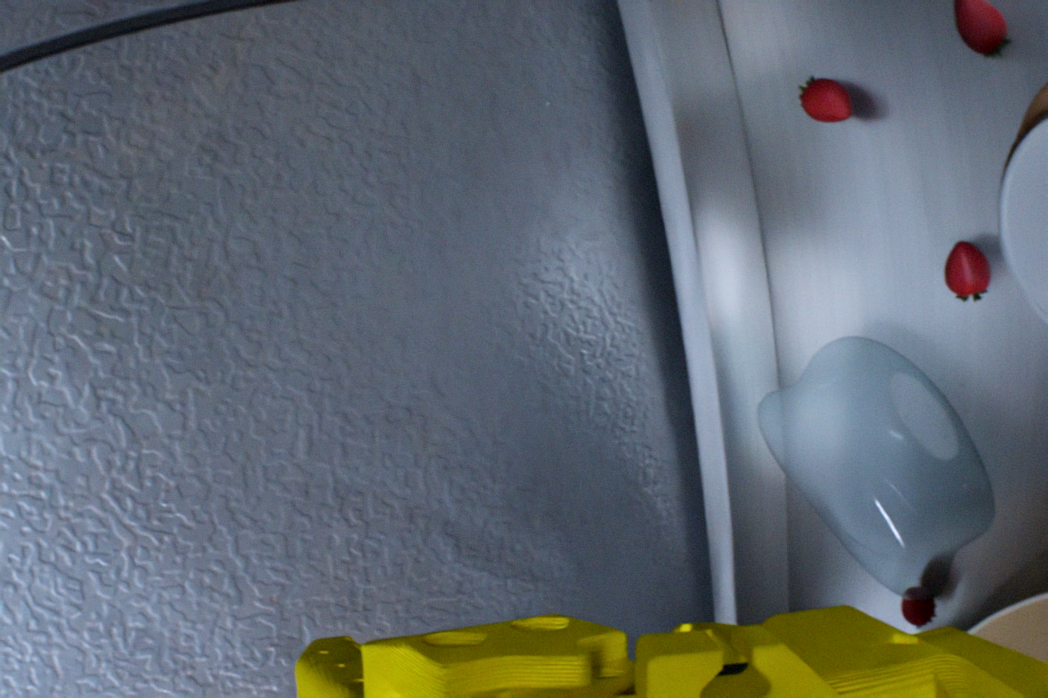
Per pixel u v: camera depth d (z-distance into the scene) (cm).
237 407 24.6
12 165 18.3
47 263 19.7
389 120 27.1
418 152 28.0
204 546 24.2
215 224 23.4
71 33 18.8
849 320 35.0
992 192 26.1
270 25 23.4
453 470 30.8
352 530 28.0
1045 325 25.9
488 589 32.6
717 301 35.5
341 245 26.5
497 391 31.7
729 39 34.3
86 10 18.9
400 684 6.1
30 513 19.8
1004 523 30.2
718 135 34.5
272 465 25.7
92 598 21.4
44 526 20.2
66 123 19.4
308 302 26.0
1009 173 16.6
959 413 31.1
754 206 36.8
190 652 23.9
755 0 32.1
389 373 28.4
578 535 35.8
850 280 34.2
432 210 28.8
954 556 33.3
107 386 21.5
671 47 31.8
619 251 35.4
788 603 45.0
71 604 20.8
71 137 19.6
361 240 27.0
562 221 33.0
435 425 30.0
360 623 28.6
